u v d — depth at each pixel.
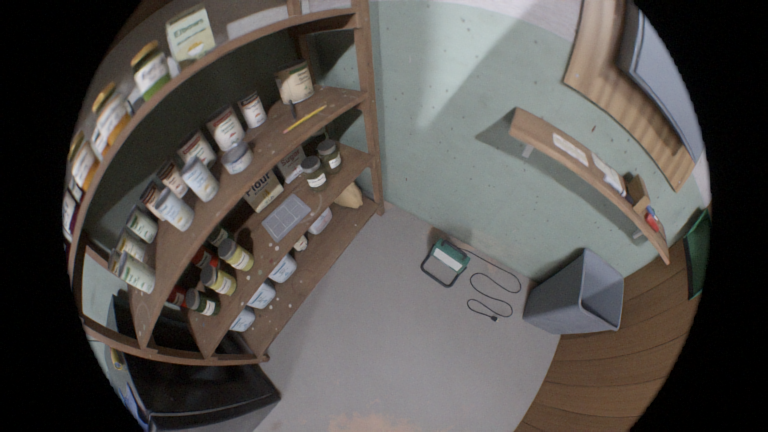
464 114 0.588
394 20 0.435
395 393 0.719
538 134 0.374
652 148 0.160
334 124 1.029
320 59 0.704
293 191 0.764
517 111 0.431
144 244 0.297
